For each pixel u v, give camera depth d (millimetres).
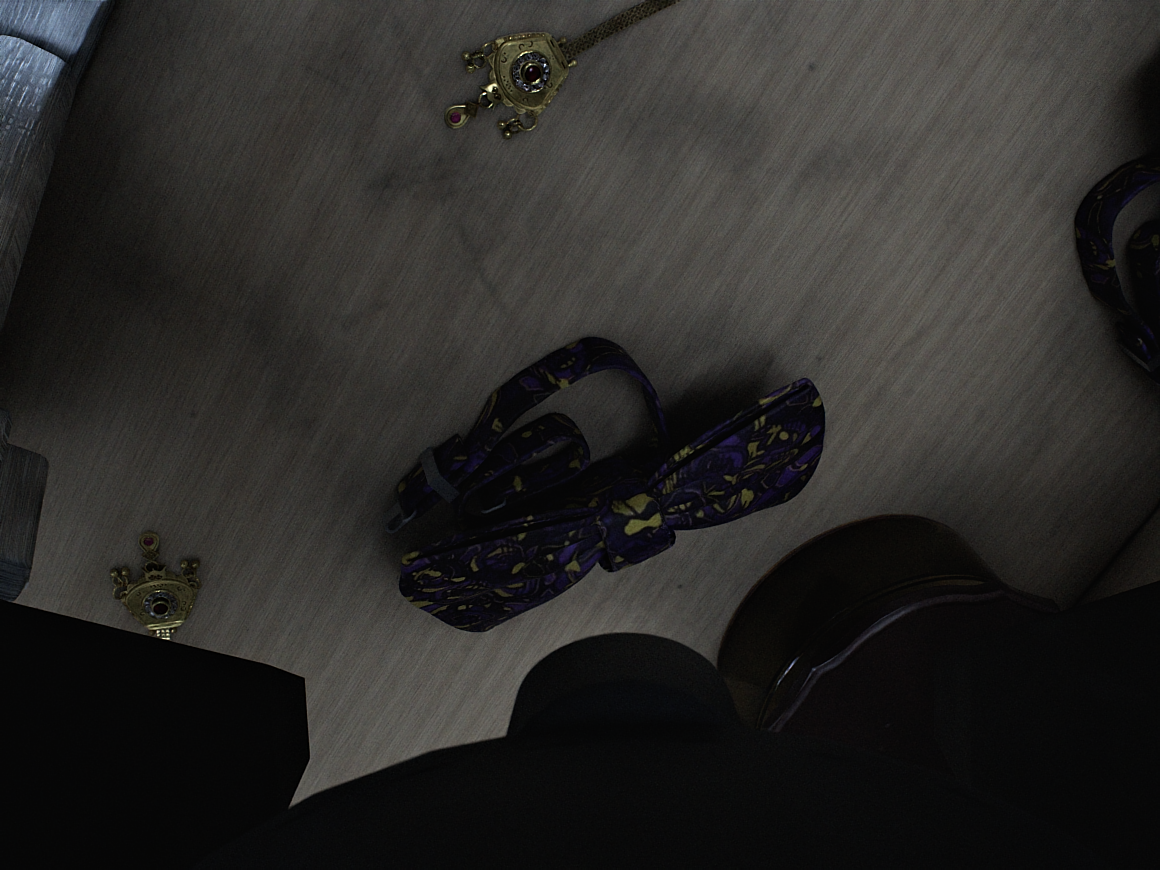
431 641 358
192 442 303
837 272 331
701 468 308
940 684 139
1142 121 333
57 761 90
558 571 324
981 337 357
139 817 101
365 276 293
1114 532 420
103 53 250
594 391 329
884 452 370
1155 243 343
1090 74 321
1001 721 120
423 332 305
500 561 305
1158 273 345
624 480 321
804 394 300
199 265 280
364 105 272
